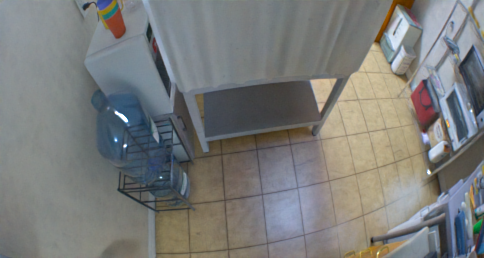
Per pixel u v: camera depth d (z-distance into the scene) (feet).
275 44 2.496
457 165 3.329
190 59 2.587
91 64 2.199
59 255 1.537
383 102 5.629
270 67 2.862
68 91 2.015
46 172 1.541
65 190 1.867
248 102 4.878
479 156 2.100
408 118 5.366
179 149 4.657
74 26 2.023
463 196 1.539
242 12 2.084
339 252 4.228
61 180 1.809
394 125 5.304
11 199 0.928
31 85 1.290
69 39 1.946
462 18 2.045
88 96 2.511
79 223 2.060
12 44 0.890
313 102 4.803
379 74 6.063
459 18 2.206
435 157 3.923
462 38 2.322
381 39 6.384
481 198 1.278
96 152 2.690
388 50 6.057
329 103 4.119
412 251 1.909
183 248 4.524
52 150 1.679
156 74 2.678
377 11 1.951
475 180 1.498
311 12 2.182
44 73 1.505
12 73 0.957
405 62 5.406
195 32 2.319
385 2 1.833
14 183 1.000
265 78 3.207
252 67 2.928
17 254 0.867
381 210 4.439
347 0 1.911
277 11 2.095
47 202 1.500
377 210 4.457
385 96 5.714
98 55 2.152
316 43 2.555
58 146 1.799
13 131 1.024
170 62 2.643
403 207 4.354
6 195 0.861
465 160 2.879
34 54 1.286
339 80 3.546
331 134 5.323
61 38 1.766
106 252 2.585
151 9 1.915
